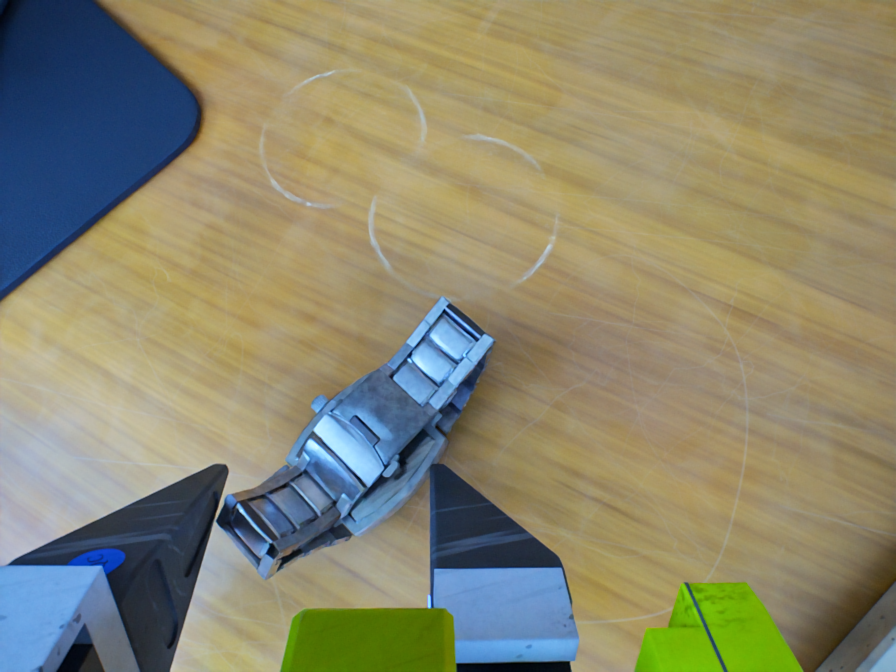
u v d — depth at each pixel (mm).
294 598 167
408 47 231
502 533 128
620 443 173
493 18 232
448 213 204
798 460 167
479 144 213
